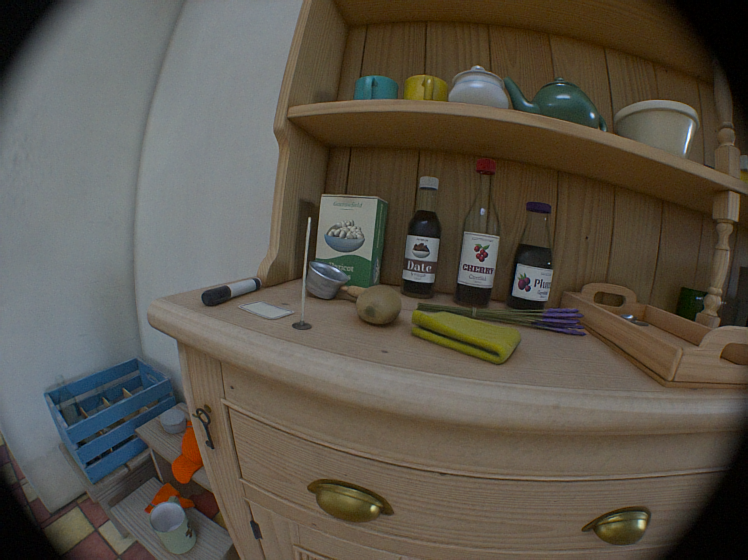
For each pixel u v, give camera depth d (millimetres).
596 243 400
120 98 587
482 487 202
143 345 863
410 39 443
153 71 665
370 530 248
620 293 374
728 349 160
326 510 229
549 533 185
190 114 655
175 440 566
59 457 452
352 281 427
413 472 220
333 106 343
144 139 737
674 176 232
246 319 261
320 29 375
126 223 755
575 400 153
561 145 298
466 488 207
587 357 220
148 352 857
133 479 530
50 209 464
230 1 573
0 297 341
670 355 143
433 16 404
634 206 362
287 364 208
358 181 518
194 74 639
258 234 621
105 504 413
